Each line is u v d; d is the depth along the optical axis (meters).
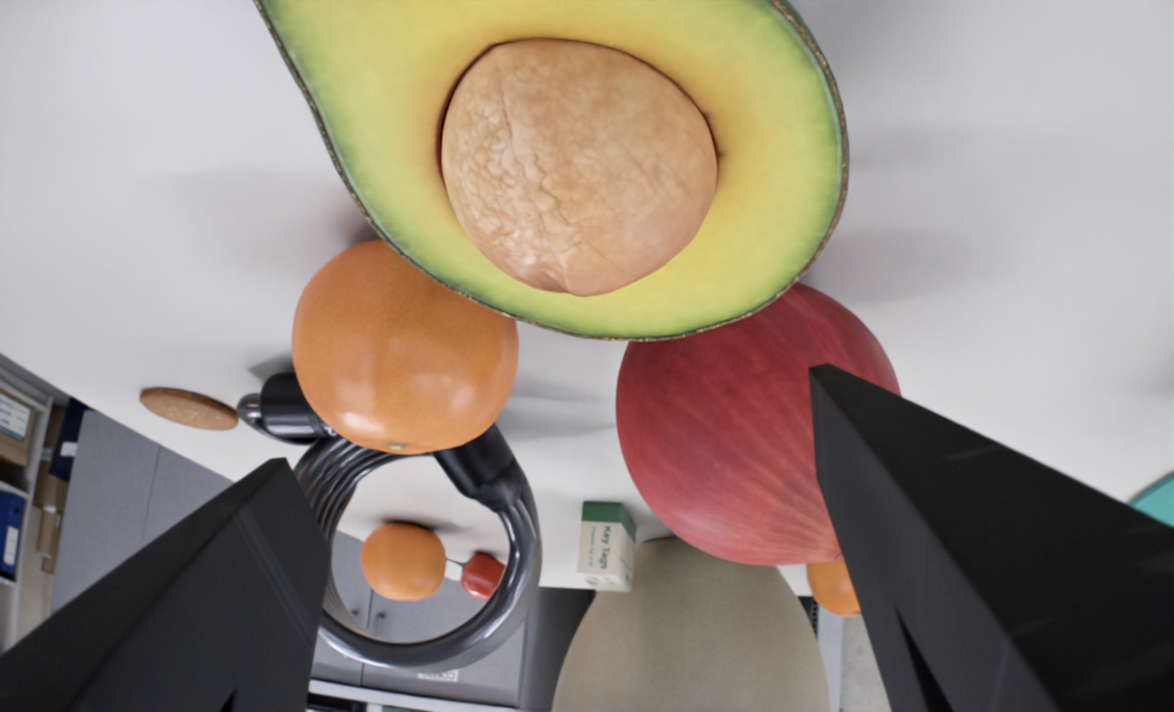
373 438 0.219
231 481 2.583
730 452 0.192
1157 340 0.246
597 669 0.509
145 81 0.171
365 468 0.385
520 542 0.319
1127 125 0.157
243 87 0.174
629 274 0.126
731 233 0.146
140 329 0.308
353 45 0.109
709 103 0.122
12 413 2.921
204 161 0.201
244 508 0.060
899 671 0.052
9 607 2.811
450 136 0.118
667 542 0.560
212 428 0.410
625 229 0.118
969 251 0.212
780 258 0.152
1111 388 0.285
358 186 0.131
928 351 0.270
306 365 0.213
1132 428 0.320
